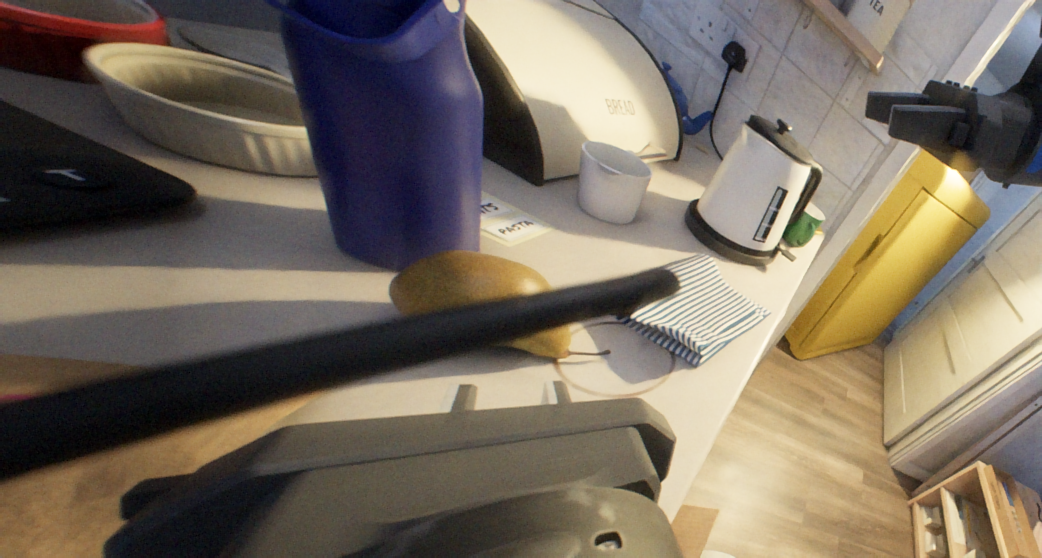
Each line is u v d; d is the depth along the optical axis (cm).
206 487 7.8
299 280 22.4
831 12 58.1
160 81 23.2
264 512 7.6
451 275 22.4
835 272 160.2
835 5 61.0
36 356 15.3
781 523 116.1
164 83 23.3
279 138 24.3
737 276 54.2
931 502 157.6
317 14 17.1
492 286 23.5
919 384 183.5
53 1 23.0
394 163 21.6
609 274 38.6
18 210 16.7
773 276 61.3
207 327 18.8
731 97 78.0
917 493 164.8
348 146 20.3
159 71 22.9
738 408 136.7
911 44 71.4
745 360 42.9
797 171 51.8
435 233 25.6
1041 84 26.8
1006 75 327.4
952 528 133.7
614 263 40.2
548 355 27.9
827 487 138.0
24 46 20.4
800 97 77.6
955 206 148.5
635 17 70.6
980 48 71.0
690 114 80.3
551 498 8.2
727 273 53.1
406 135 20.9
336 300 22.9
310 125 19.8
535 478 10.5
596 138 46.0
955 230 171.7
